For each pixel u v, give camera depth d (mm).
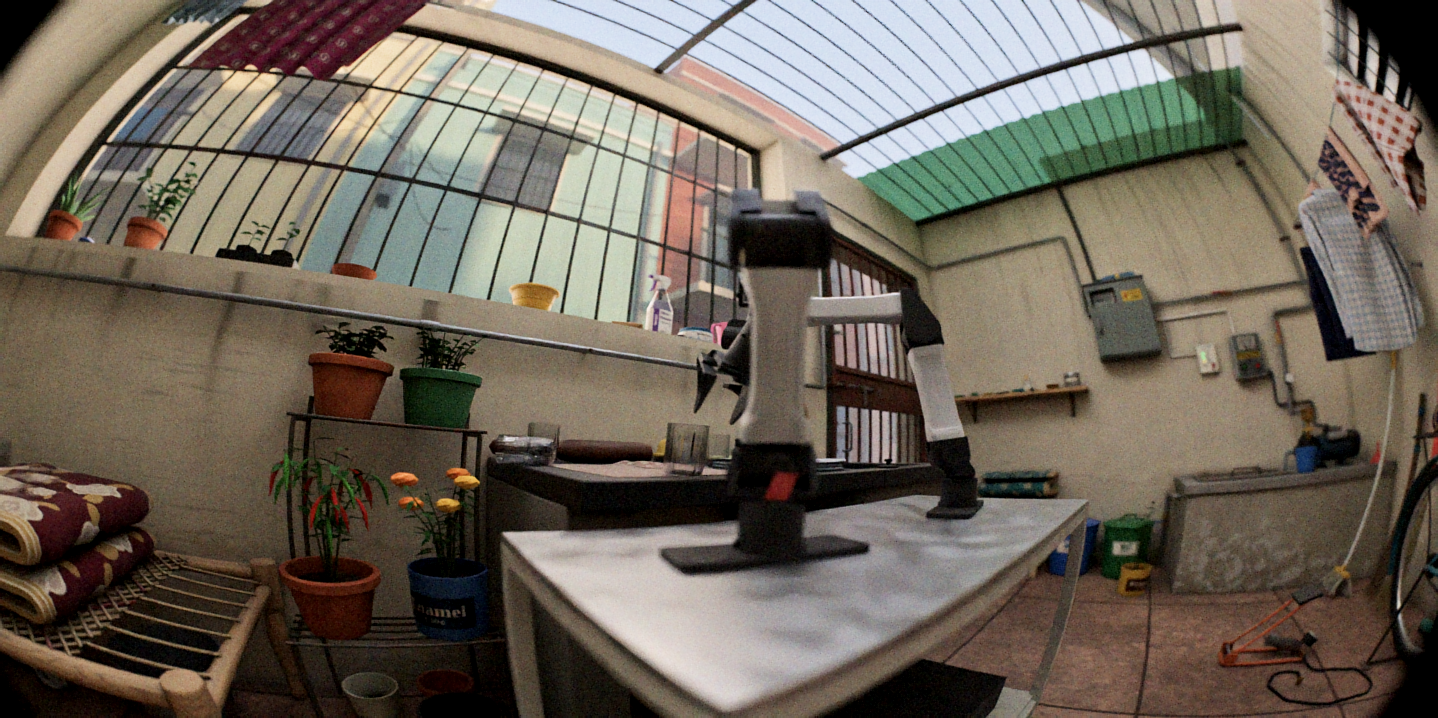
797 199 400
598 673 530
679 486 619
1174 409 1420
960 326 2472
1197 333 1342
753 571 348
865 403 1829
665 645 193
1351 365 544
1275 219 854
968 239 2462
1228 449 1143
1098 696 524
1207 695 302
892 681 597
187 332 544
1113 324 1626
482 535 915
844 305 771
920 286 2551
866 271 2515
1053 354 1996
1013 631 1054
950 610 237
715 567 348
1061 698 577
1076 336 1897
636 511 1175
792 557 375
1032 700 511
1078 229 1881
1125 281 1572
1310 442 655
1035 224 2098
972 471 625
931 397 689
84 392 339
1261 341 1036
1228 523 848
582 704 499
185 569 414
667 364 1267
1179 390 1409
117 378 411
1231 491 870
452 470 677
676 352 1338
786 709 148
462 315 968
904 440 2458
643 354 1266
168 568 355
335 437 752
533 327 1077
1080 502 591
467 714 584
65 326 293
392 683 600
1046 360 2026
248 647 477
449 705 576
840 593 280
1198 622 649
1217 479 971
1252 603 565
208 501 533
